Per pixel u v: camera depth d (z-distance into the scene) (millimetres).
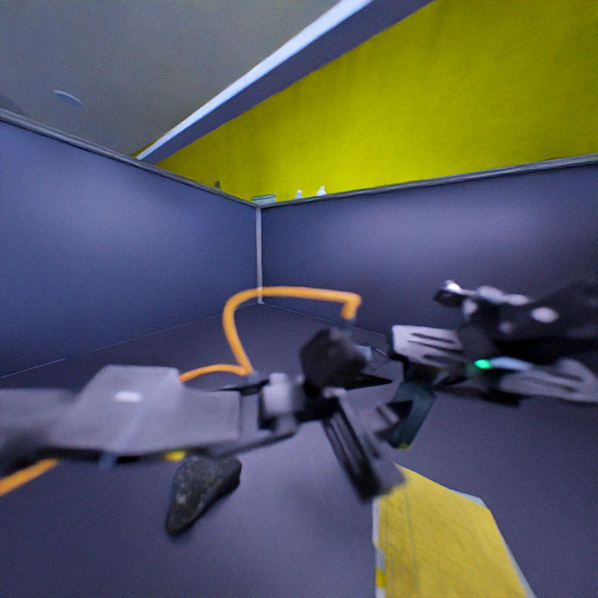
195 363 525
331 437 154
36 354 468
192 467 253
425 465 293
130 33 972
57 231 434
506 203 467
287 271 968
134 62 1125
